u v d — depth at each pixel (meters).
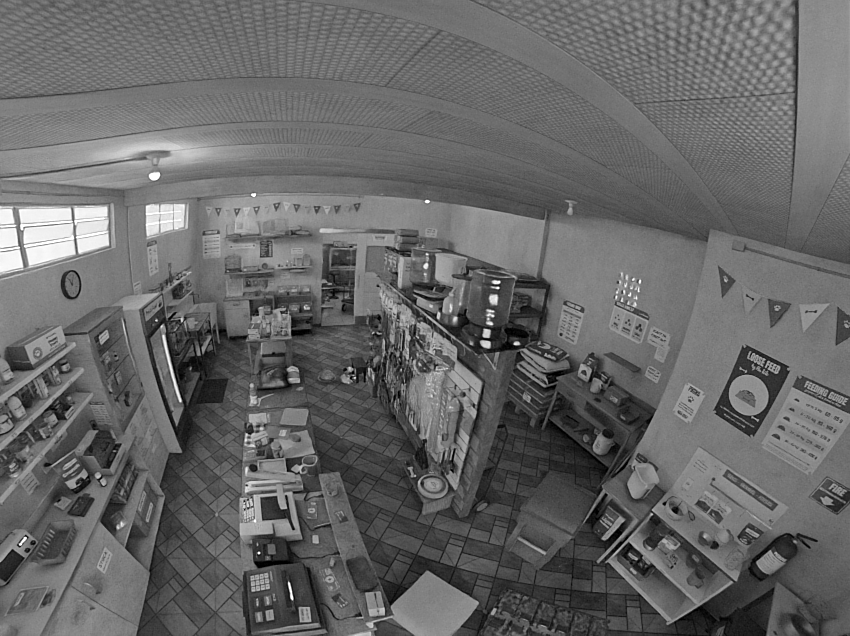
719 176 0.619
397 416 3.991
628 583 1.599
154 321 2.202
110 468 1.171
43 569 0.494
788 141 0.269
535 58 0.413
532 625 1.326
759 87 0.205
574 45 0.332
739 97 0.251
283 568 0.988
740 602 0.894
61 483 0.898
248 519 1.294
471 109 0.792
